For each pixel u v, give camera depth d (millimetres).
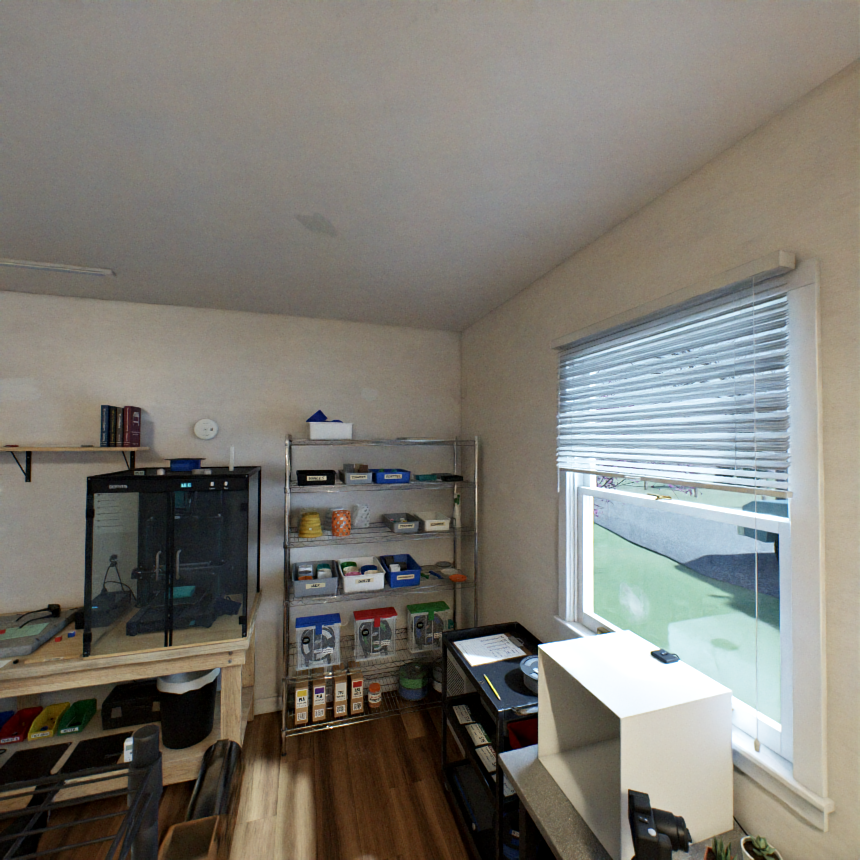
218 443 2578
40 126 1076
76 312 2371
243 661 1973
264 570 2642
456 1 765
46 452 2316
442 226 1578
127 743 1917
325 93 972
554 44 848
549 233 1626
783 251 950
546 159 1197
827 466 917
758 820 1044
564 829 1060
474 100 990
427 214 1494
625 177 1277
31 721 2122
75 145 1146
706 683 1102
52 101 995
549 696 1312
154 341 2485
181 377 2524
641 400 1356
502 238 1669
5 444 2261
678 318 1239
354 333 2843
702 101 987
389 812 1921
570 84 943
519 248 1755
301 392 2732
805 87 944
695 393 1175
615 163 1212
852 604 872
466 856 1718
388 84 946
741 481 1051
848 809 872
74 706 2252
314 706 2345
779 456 965
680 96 974
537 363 2071
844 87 892
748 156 1087
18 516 2272
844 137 893
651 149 1153
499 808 1448
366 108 1016
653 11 780
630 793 910
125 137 1115
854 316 874
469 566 2883
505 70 909
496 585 2479
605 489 1703
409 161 1209
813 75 913
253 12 786
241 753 1825
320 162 1215
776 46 847
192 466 2207
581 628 1728
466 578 2648
